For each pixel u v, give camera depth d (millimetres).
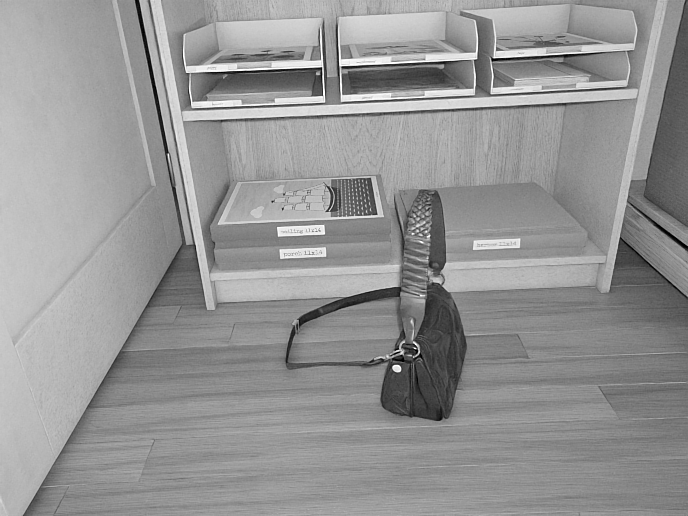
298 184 1419
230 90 1130
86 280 999
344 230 1202
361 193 1340
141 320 1244
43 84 910
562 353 1074
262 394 1003
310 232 1202
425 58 1047
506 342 1112
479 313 1210
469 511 771
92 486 839
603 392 973
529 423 913
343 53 1197
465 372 1034
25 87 858
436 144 1460
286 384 1025
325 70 1206
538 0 1315
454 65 1241
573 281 1286
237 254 1223
